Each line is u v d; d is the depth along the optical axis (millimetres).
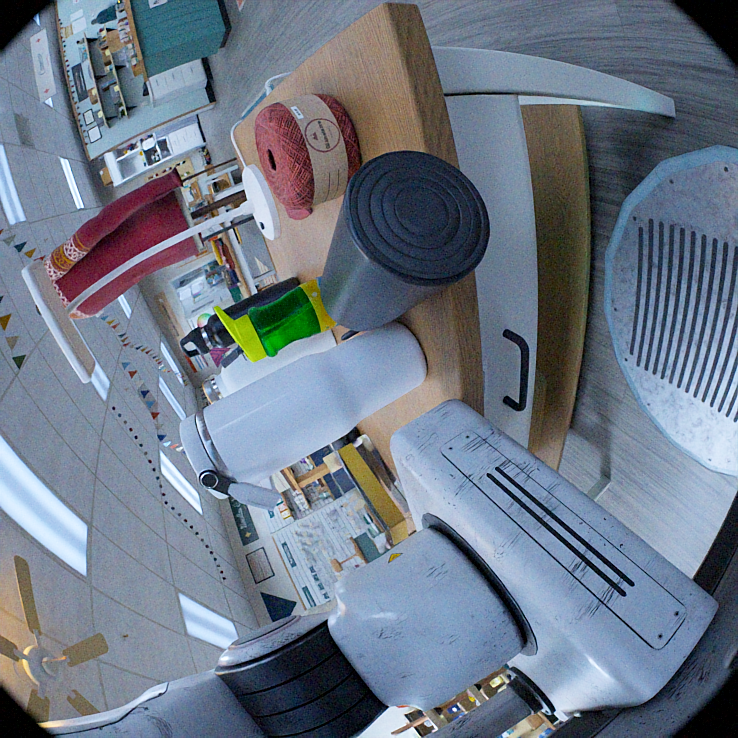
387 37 162
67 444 2362
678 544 830
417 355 359
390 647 202
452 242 165
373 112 228
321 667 197
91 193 5557
